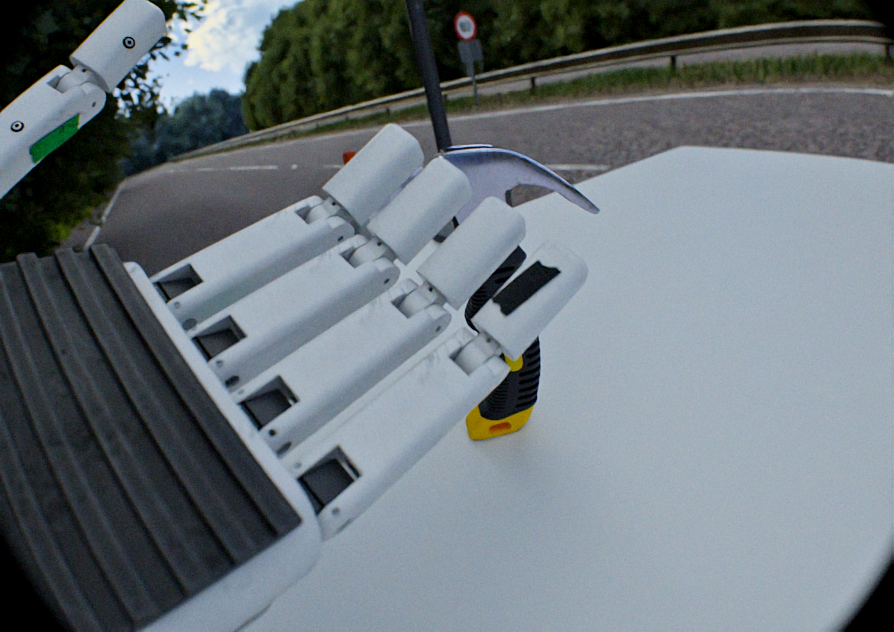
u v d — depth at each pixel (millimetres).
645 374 257
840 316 259
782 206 433
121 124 4514
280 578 65
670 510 177
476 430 235
